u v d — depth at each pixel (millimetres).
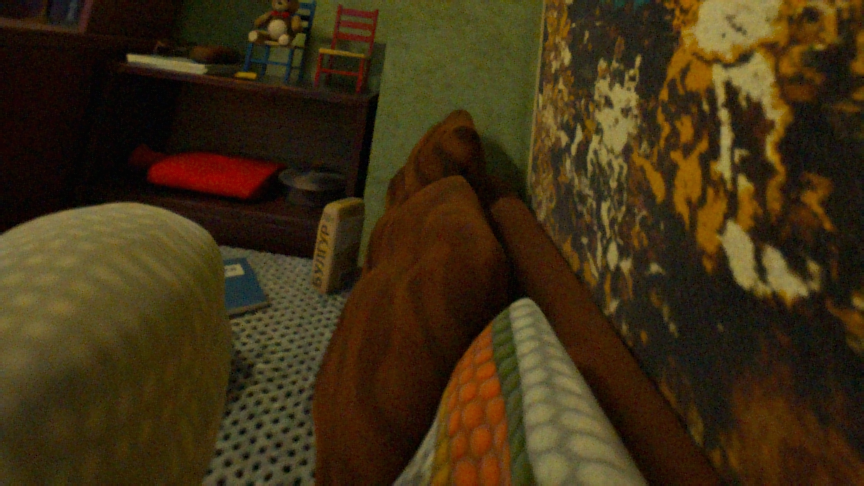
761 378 214
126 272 126
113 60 849
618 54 421
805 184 204
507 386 191
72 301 114
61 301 114
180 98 1016
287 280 646
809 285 195
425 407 282
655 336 303
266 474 353
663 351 292
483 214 456
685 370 268
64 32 719
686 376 267
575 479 135
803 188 205
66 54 736
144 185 809
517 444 157
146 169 900
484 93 802
